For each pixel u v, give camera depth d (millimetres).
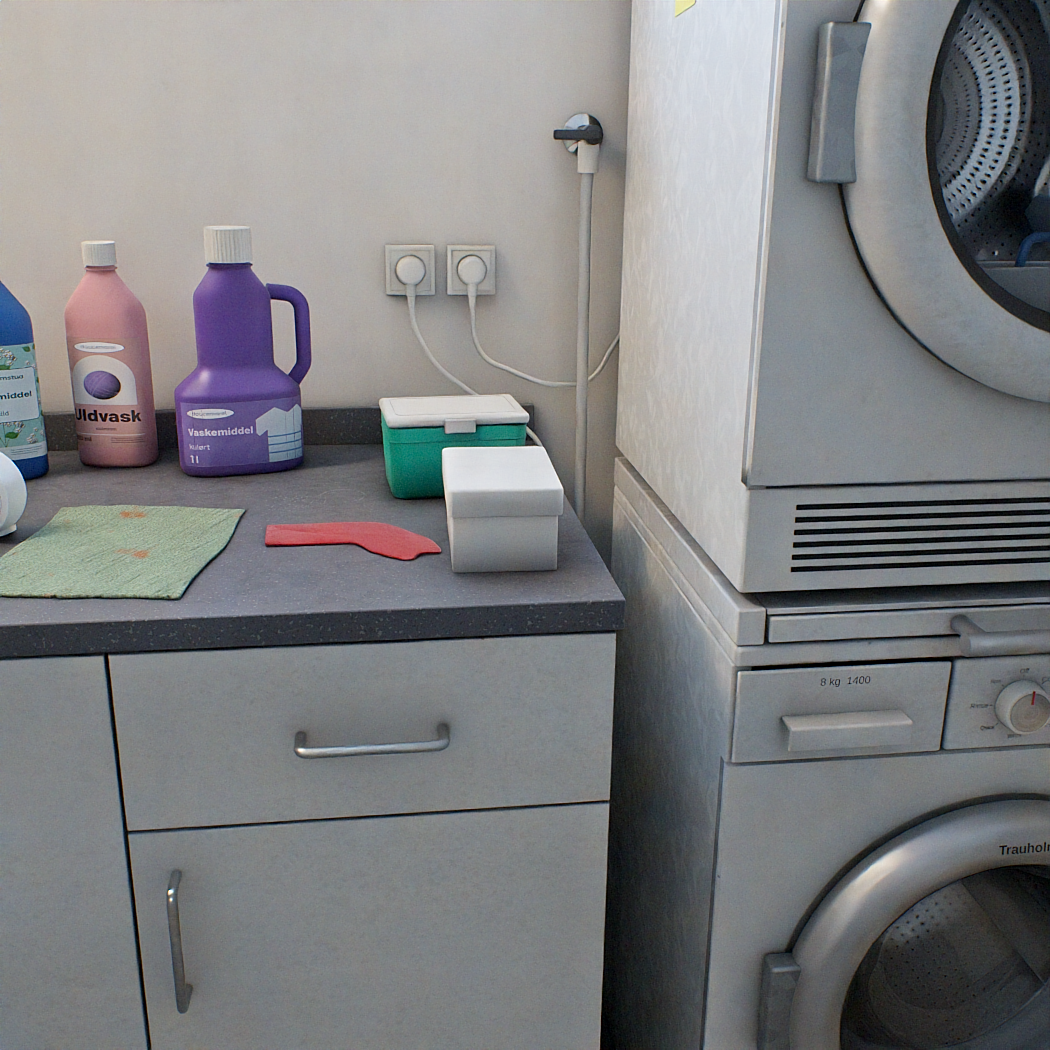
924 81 897
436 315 1536
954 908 1625
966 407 1034
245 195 1456
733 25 1028
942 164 1381
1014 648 1045
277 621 1001
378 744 1017
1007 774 1165
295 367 1429
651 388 1366
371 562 1123
